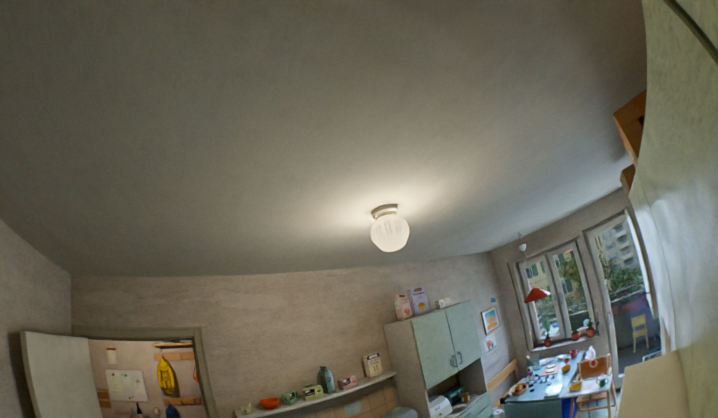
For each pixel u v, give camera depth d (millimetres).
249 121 488
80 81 228
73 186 429
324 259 1735
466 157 824
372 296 2222
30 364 280
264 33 319
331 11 311
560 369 2045
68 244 671
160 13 219
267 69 385
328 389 1560
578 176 1274
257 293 1721
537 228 2814
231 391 1340
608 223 2171
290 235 1168
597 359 1588
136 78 294
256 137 539
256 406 1369
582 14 295
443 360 1882
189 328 1357
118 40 216
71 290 945
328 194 877
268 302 1738
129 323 1143
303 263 1724
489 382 2489
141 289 1274
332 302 2004
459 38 387
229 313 1558
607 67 431
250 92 421
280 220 989
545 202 1672
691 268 123
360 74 444
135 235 794
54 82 188
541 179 1180
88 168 409
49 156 303
